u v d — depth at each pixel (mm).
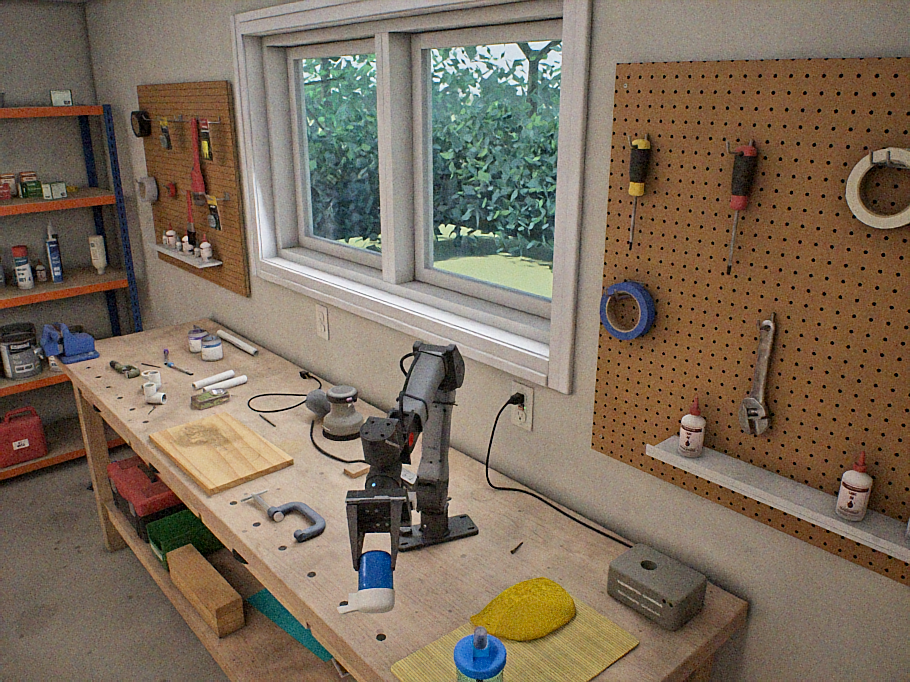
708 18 1191
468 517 1630
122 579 2824
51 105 3592
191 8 2645
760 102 1134
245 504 1701
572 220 1488
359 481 1804
